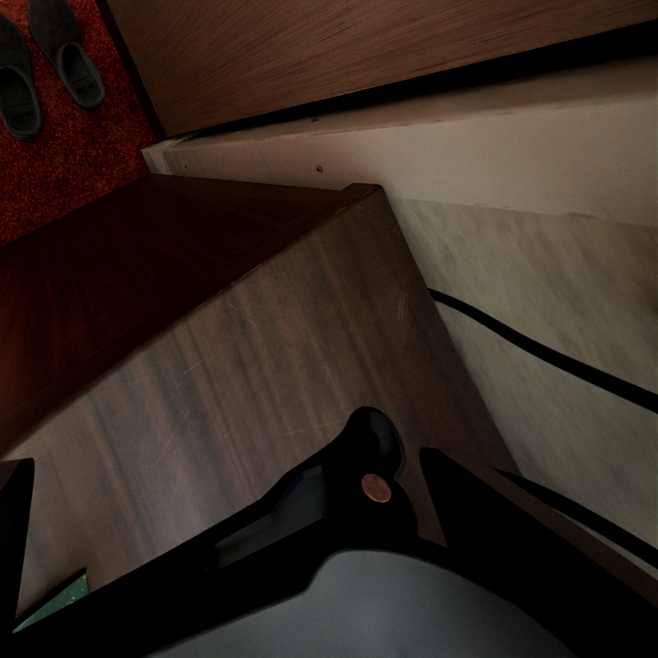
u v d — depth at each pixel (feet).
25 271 1.299
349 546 0.186
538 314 0.632
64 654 0.199
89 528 0.478
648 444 0.607
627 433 0.621
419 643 0.181
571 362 0.486
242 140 1.224
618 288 0.535
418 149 0.662
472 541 0.213
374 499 0.202
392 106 0.804
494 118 0.545
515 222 0.592
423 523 0.650
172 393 0.524
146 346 0.517
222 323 0.558
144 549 0.498
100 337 0.637
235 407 0.555
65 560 0.467
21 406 0.513
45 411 0.479
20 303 0.994
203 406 0.538
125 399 0.501
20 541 0.216
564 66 0.638
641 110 0.439
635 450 0.625
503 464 0.719
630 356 0.564
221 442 0.544
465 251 0.683
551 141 0.506
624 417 0.612
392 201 0.772
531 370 0.690
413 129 0.654
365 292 0.656
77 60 2.256
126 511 0.493
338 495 0.234
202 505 0.528
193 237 0.901
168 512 0.511
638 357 0.558
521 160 0.541
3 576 0.196
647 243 0.492
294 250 0.613
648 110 0.436
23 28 2.200
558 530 0.181
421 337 0.689
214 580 0.199
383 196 0.689
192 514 0.522
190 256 0.798
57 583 0.464
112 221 1.462
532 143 0.523
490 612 0.167
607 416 0.630
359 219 0.666
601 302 0.557
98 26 2.359
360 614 0.185
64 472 0.471
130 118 2.386
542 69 0.666
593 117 0.467
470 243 0.668
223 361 0.554
